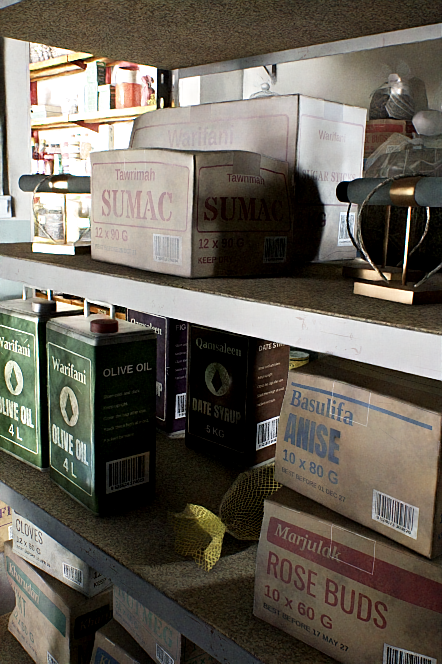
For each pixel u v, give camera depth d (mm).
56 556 1124
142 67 3926
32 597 1169
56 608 1101
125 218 841
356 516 652
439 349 489
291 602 702
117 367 925
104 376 914
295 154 934
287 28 1021
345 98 2949
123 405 943
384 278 657
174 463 1164
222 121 1022
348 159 1025
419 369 503
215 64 1298
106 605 1106
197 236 747
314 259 1009
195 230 743
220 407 1158
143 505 1002
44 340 1058
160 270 796
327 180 995
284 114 938
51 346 1006
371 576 631
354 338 542
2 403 1160
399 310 583
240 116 996
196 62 1301
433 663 614
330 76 2992
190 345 1189
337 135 995
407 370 510
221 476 1116
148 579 810
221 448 1169
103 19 1004
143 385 959
